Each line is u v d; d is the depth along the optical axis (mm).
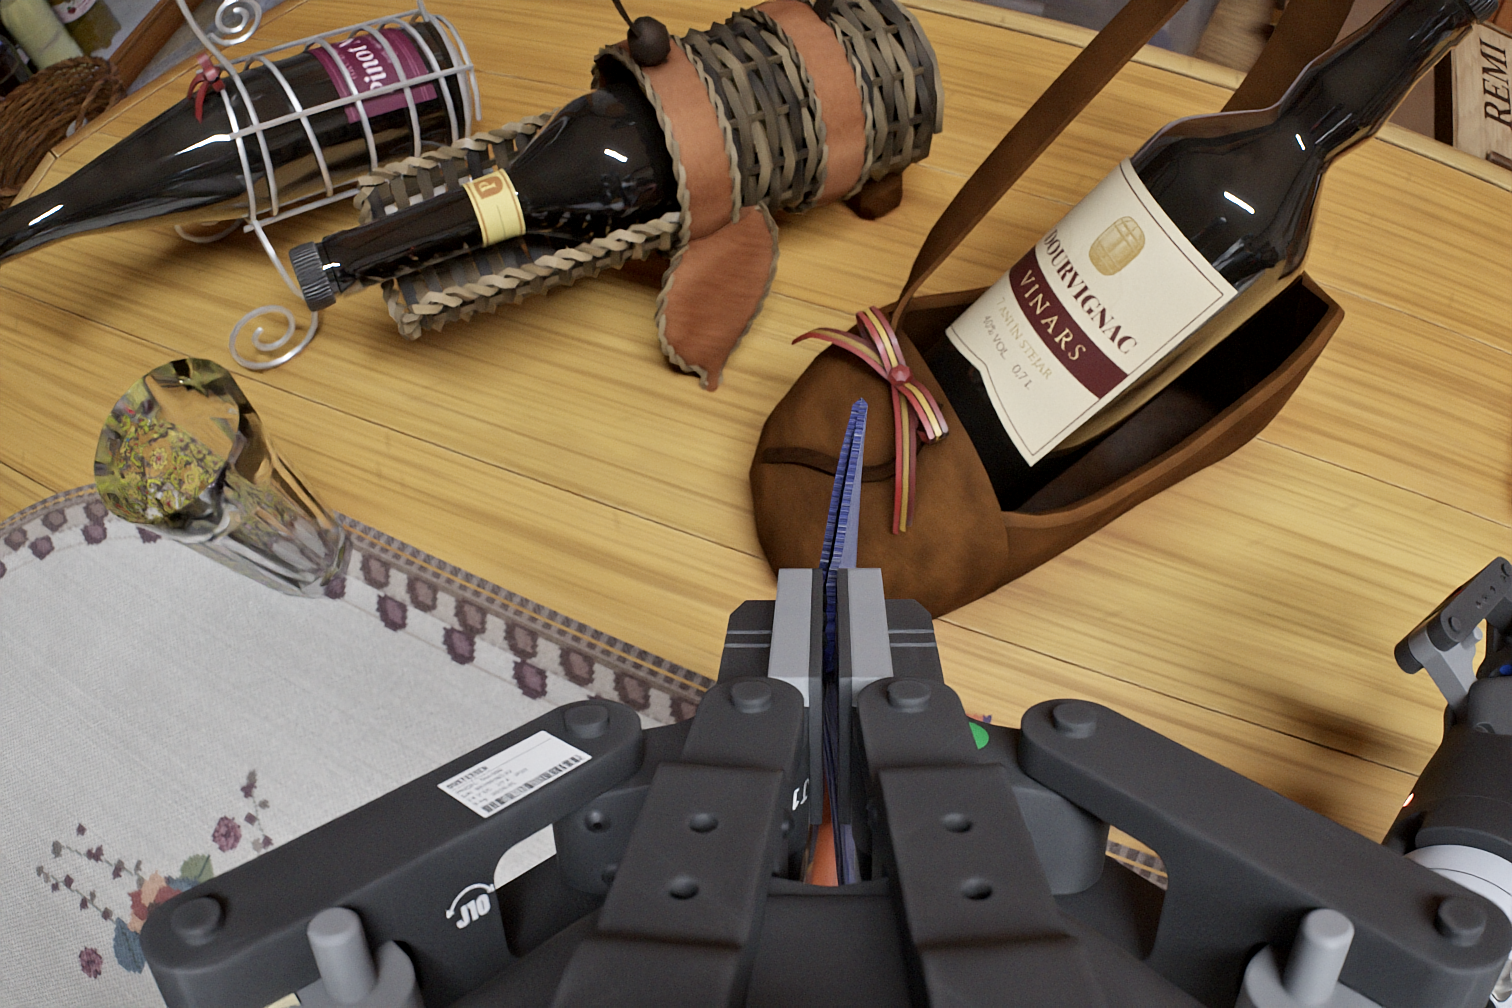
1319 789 446
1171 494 513
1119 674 480
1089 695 477
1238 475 513
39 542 570
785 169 491
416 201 503
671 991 69
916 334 491
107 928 470
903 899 81
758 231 505
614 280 599
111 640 538
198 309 629
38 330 643
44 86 1629
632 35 436
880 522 431
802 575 157
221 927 83
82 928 471
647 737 123
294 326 585
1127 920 109
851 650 134
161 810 495
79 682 529
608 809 113
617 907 81
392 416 578
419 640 520
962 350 428
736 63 464
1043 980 68
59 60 1702
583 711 117
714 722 117
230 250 646
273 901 87
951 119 625
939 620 500
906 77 493
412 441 570
